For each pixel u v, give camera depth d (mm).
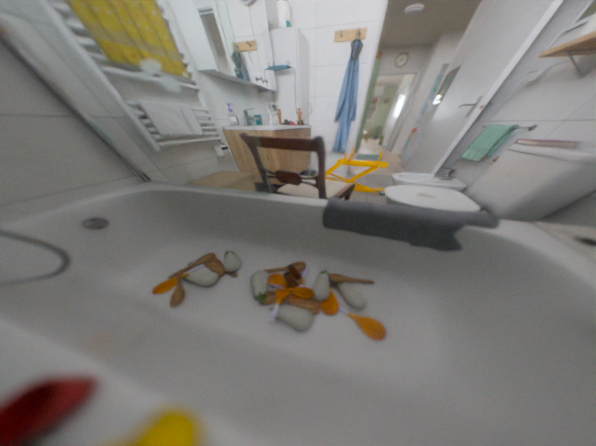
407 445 215
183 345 364
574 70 708
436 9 2087
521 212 661
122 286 634
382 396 360
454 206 748
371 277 714
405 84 3955
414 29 2538
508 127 873
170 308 585
